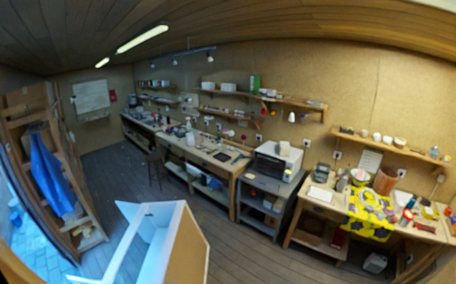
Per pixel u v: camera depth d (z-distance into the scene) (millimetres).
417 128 966
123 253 819
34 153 804
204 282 1147
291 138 1862
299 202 1362
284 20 983
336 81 1381
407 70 915
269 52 1721
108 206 2087
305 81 1578
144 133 3907
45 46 725
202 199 2475
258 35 1554
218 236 1847
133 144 4240
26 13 255
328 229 1604
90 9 509
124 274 1190
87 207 1304
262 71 1848
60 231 1029
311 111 1629
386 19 542
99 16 626
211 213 2211
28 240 988
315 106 1370
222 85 2103
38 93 829
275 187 1577
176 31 1309
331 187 1376
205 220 2085
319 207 1234
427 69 779
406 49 863
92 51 1484
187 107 2901
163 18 909
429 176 922
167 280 709
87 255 1246
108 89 3735
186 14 886
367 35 908
